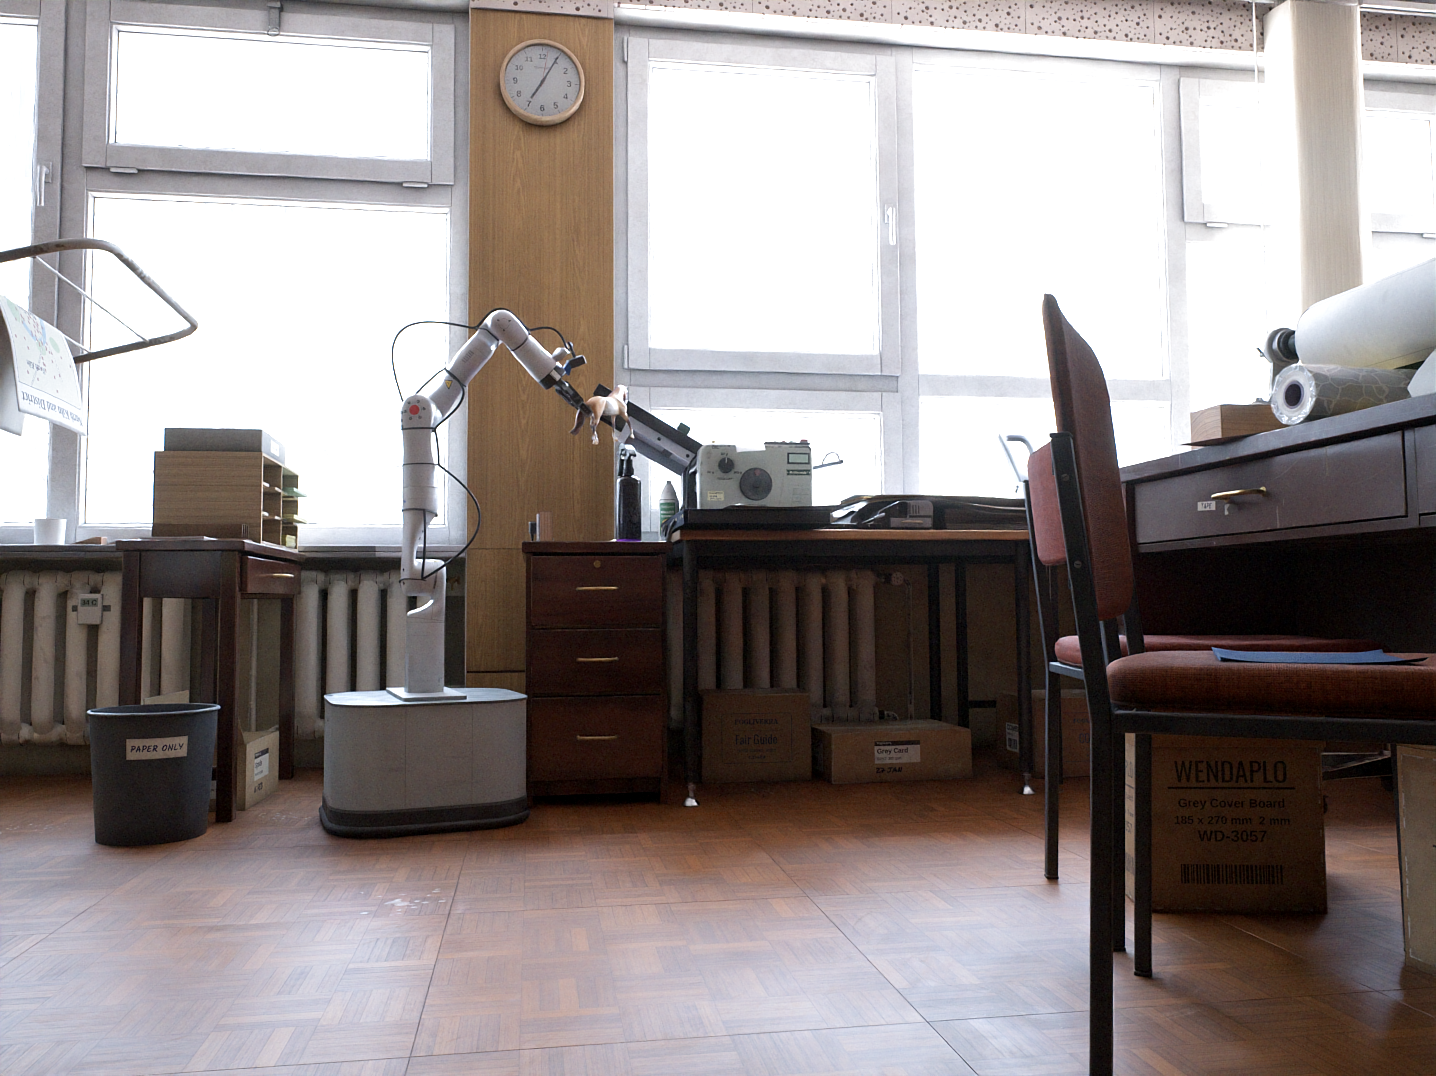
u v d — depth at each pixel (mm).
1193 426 2163
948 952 1701
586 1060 1306
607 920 1889
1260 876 1904
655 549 3013
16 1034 1400
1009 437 3915
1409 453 1514
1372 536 1695
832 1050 1330
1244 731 1151
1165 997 1500
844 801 3016
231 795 2792
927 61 4217
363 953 1718
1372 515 1578
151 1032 1403
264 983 1583
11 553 3455
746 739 3353
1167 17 4239
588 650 2971
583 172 3863
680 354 3977
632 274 3968
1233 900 1905
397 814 2588
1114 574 1520
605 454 3812
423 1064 1298
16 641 3501
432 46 3916
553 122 3837
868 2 4054
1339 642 1742
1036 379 4203
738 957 1685
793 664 3881
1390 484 1545
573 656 2964
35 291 3655
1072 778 3383
